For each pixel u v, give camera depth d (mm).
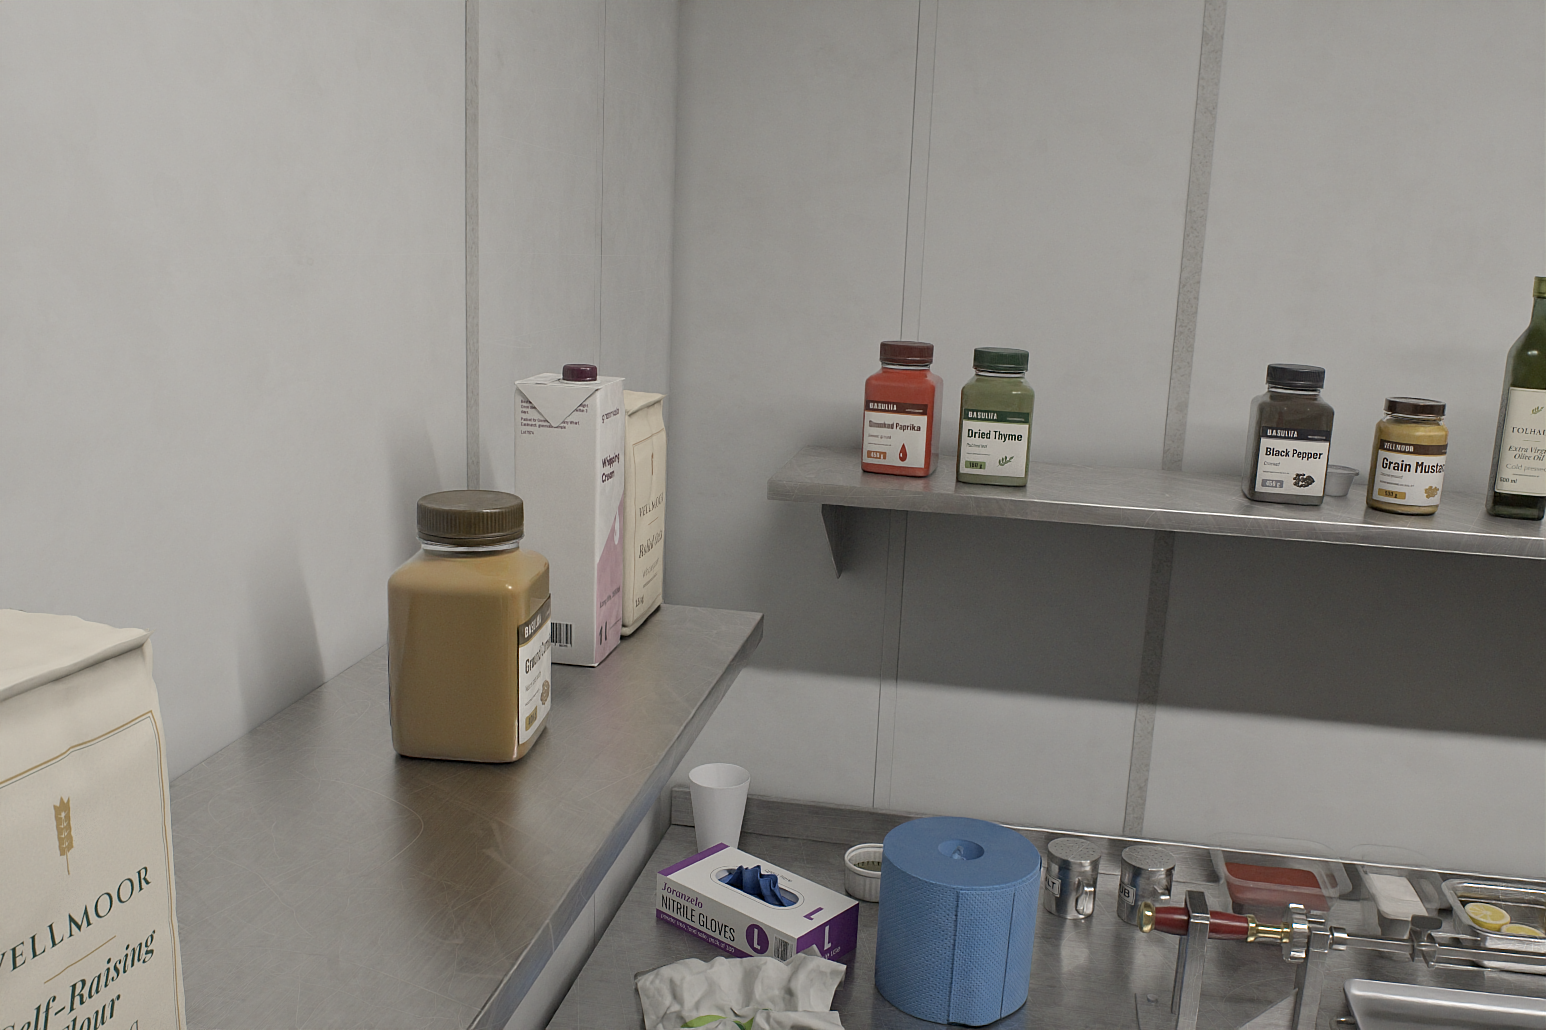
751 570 1968
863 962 1690
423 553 861
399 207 1061
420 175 1093
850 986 1634
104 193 716
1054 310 1817
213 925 653
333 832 758
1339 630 1836
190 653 829
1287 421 1604
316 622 983
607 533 1056
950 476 1717
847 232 1844
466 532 841
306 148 916
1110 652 1899
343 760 858
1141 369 1812
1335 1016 1571
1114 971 1689
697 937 1732
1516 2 1639
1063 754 1941
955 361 1854
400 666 851
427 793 816
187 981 604
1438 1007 1622
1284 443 1609
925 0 1764
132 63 729
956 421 1871
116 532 750
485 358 1258
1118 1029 1564
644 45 1677
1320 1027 1578
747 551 1963
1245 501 1636
